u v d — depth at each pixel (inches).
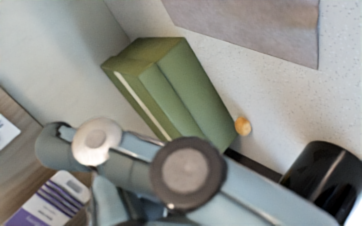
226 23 10.75
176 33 14.61
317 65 8.98
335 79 8.92
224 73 14.05
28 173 18.08
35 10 16.42
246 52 11.45
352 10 6.79
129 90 16.53
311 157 11.41
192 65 14.80
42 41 17.14
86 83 19.57
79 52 18.71
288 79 10.72
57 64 18.06
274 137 15.12
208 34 12.39
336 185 10.32
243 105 15.07
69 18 17.73
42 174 18.68
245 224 2.53
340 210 10.09
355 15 6.83
